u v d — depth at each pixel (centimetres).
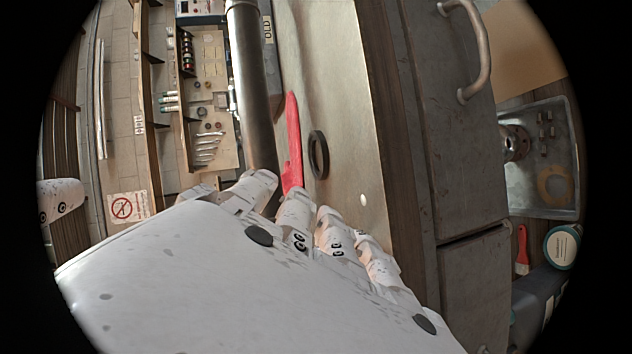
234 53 34.8
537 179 62.1
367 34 20.6
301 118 41.9
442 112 25.4
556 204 57.0
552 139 55.5
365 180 22.8
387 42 21.1
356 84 21.8
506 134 59.2
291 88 45.9
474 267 26.2
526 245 67.3
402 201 21.0
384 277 8.1
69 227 178.0
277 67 53.2
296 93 42.8
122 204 219.0
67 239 171.9
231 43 35.2
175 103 235.6
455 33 26.6
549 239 53.8
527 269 65.8
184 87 238.3
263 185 9.3
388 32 21.2
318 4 27.2
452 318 25.2
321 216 11.7
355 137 23.5
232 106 207.5
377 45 20.8
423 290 21.4
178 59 218.6
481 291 26.6
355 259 7.7
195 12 225.2
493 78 70.8
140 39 201.7
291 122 46.9
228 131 247.7
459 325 25.6
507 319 28.1
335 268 5.3
